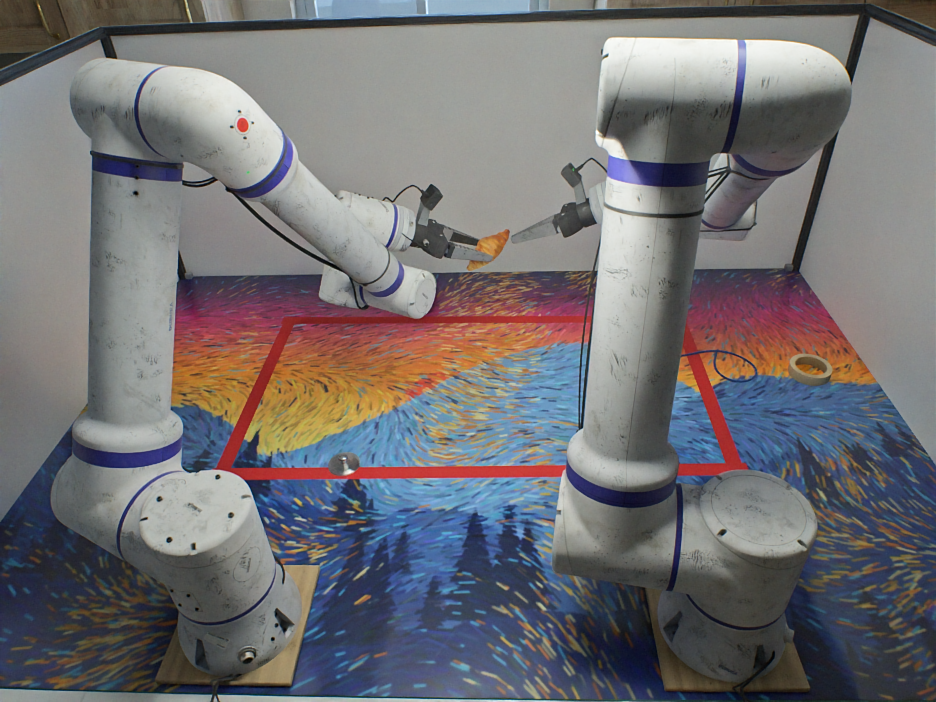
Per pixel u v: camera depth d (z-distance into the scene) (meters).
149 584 1.207
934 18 1.971
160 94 0.832
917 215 1.427
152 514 0.957
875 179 1.589
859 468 1.375
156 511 0.961
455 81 1.736
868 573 1.176
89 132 0.929
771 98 0.689
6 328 1.357
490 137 1.821
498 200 1.929
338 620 1.139
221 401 1.614
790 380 1.607
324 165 1.882
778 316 1.826
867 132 1.621
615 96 0.721
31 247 1.432
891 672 1.033
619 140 0.758
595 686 1.034
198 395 1.635
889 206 1.532
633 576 0.952
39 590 1.203
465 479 1.388
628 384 0.854
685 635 1.033
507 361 1.704
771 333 1.764
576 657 1.073
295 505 1.346
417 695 1.032
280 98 1.775
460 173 1.884
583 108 1.767
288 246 2.038
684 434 1.472
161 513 0.958
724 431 1.475
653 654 1.072
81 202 1.605
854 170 1.685
